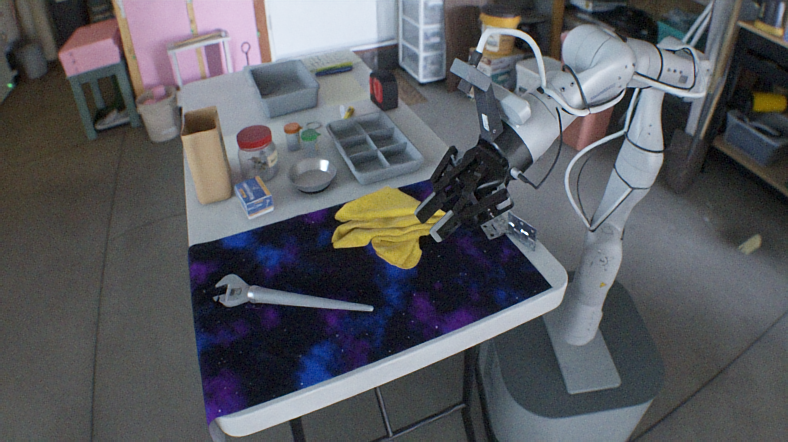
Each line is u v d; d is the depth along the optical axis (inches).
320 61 59.43
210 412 22.19
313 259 31.05
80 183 91.96
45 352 57.53
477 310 27.86
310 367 24.64
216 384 23.32
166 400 53.80
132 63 102.57
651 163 33.97
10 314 62.36
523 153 22.26
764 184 81.31
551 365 45.24
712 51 83.68
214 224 34.01
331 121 46.65
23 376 53.89
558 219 82.70
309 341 25.97
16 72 147.06
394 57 135.32
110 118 110.92
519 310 28.24
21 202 86.61
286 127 41.07
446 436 51.77
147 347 59.91
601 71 21.84
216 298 27.86
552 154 100.19
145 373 56.62
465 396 42.57
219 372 23.97
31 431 47.77
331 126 43.78
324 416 53.54
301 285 29.31
